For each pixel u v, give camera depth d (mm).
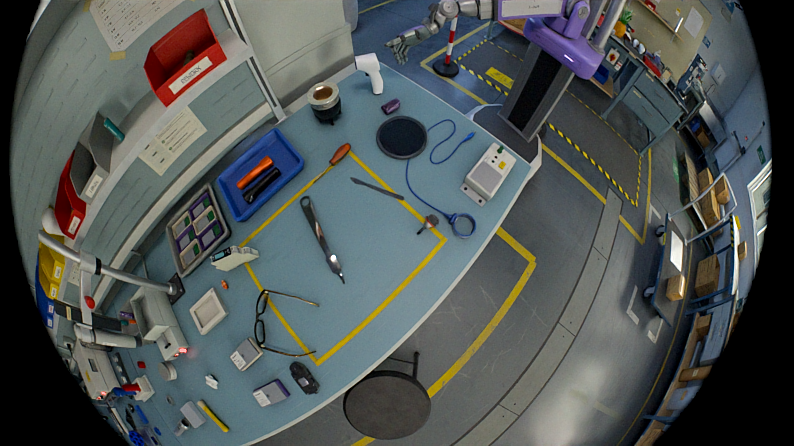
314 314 422
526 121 1227
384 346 388
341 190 579
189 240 478
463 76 1974
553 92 968
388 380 533
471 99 1818
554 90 957
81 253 120
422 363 899
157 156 415
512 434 555
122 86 252
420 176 595
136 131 257
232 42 365
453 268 474
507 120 1356
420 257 490
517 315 991
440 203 556
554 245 1180
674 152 1503
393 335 401
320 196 571
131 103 291
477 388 788
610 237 1143
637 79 1207
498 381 793
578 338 833
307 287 454
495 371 831
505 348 898
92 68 157
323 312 426
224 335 368
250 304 421
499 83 1928
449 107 719
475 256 487
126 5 167
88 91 167
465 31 2434
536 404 650
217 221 506
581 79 2063
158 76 278
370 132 671
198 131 497
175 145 453
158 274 419
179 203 553
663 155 1487
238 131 597
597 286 984
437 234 516
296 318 415
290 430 618
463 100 1811
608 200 1294
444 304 1066
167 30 289
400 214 544
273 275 464
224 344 355
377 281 464
